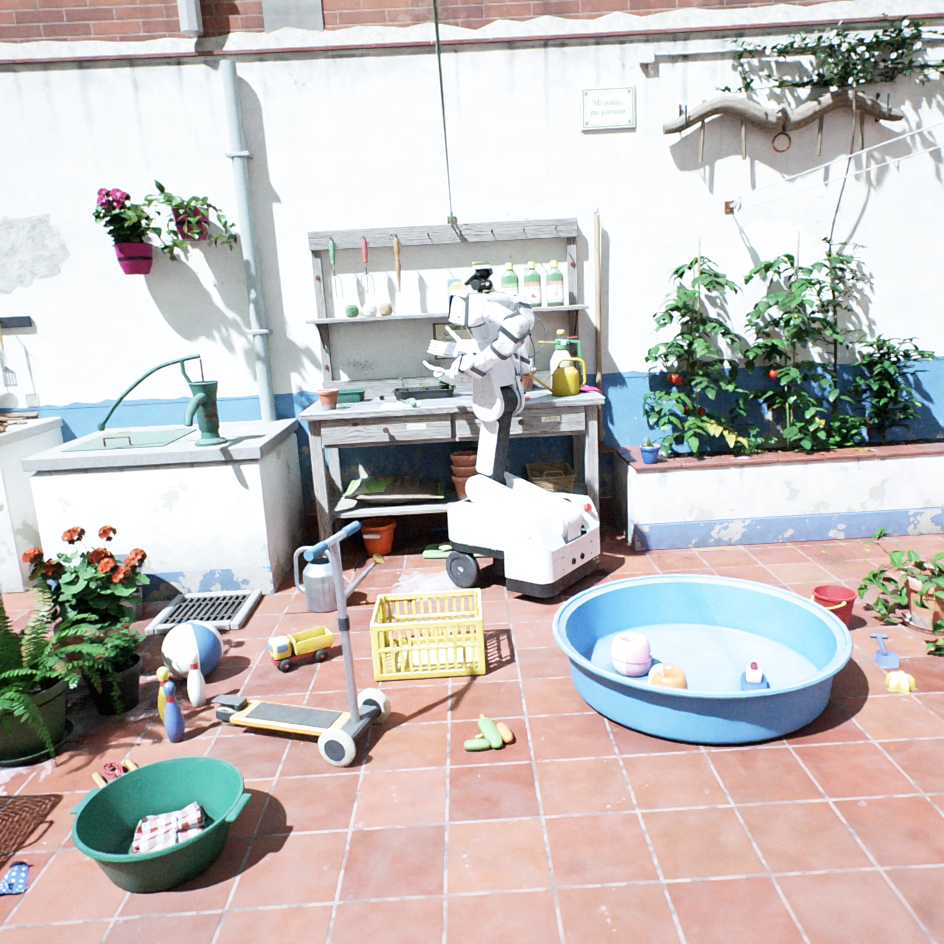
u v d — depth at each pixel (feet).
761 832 6.390
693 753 7.507
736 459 13.178
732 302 14.280
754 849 6.204
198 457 11.760
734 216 13.957
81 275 13.875
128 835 6.697
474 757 7.628
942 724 7.784
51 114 13.304
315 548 7.162
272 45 13.230
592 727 8.040
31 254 13.772
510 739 7.781
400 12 13.258
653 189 13.820
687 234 14.001
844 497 13.249
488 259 14.000
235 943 5.567
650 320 14.309
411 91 13.373
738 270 14.155
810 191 13.901
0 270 13.816
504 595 11.701
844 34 12.922
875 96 13.595
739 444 13.455
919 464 13.160
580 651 9.536
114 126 13.369
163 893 6.083
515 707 8.510
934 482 13.234
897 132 13.731
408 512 13.223
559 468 14.500
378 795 7.125
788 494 13.211
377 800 7.055
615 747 7.676
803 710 7.646
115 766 7.711
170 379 14.305
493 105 13.455
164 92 13.276
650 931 5.473
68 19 13.152
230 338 14.176
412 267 13.994
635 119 13.553
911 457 13.130
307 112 13.400
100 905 6.002
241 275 13.946
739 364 13.859
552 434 12.848
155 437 12.967
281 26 13.232
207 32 13.246
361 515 13.212
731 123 13.622
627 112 13.498
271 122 13.419
